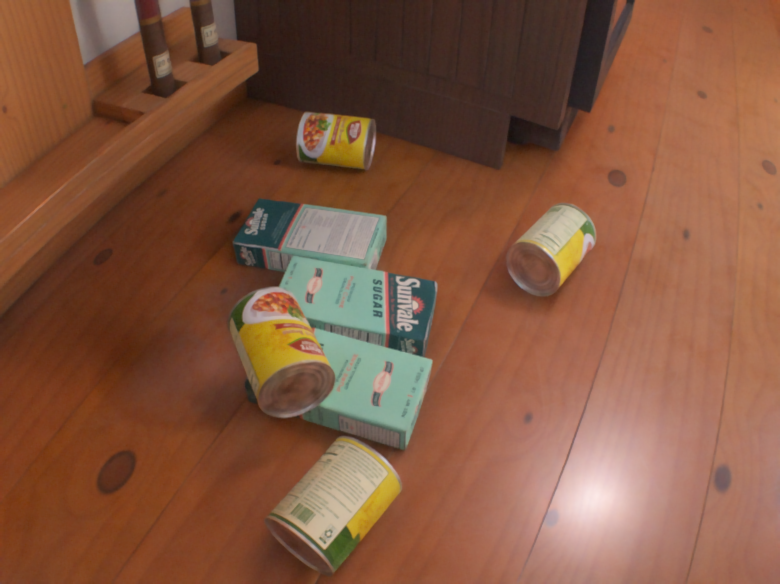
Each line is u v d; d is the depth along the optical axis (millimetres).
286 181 901
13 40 567
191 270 775
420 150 963
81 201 634
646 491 589
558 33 738
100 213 831
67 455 590
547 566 538
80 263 779
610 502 582
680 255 829
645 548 546
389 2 813
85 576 504
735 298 777
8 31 555
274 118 1018
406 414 597
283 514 495
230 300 743
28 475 568
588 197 904
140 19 652
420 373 629
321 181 902
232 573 524
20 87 604
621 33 996
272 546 545
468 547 551
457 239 828
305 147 883
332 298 690
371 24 852
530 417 648
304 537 479
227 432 624
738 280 802
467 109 887
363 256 736
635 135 1038
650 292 777
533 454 619
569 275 791
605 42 766
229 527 555
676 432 636
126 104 710
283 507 503
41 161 671
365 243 748
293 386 567
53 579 497
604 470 606
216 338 704
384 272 726
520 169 941
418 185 902
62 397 637
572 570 534
